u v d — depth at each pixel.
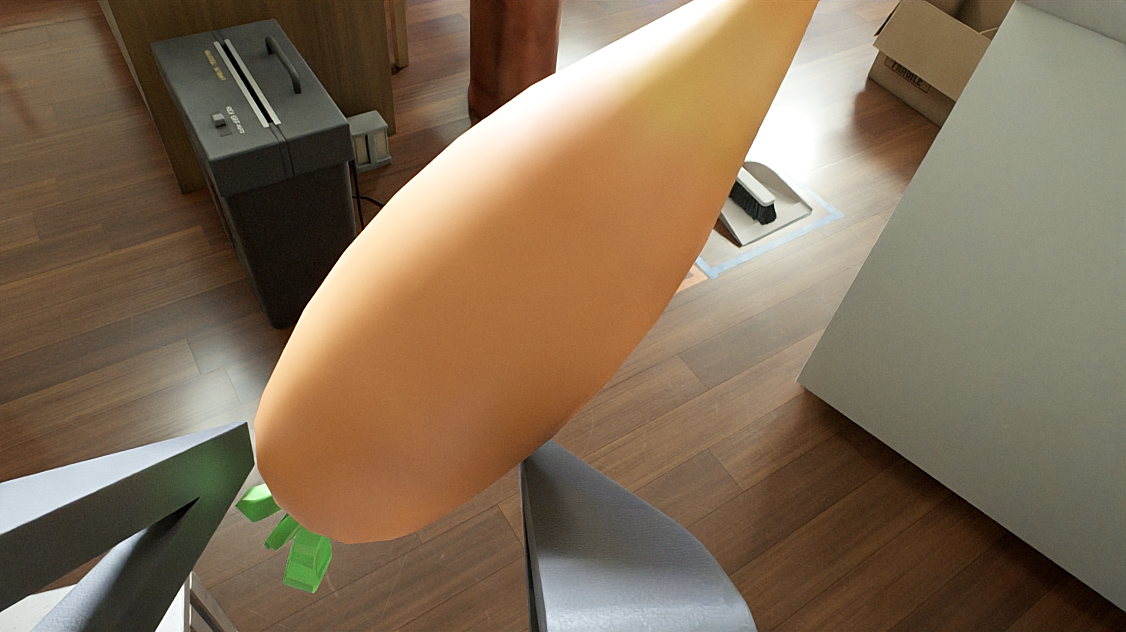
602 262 0.085
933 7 1.830
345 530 0.113
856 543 1.140
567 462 0.116
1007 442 1.025
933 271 0.967
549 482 0.106
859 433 1.274
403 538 1.083
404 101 1.796
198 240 1.436
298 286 1.257
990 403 1.011
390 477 0.101
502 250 0.085
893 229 0.976
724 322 1.415
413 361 0.091
